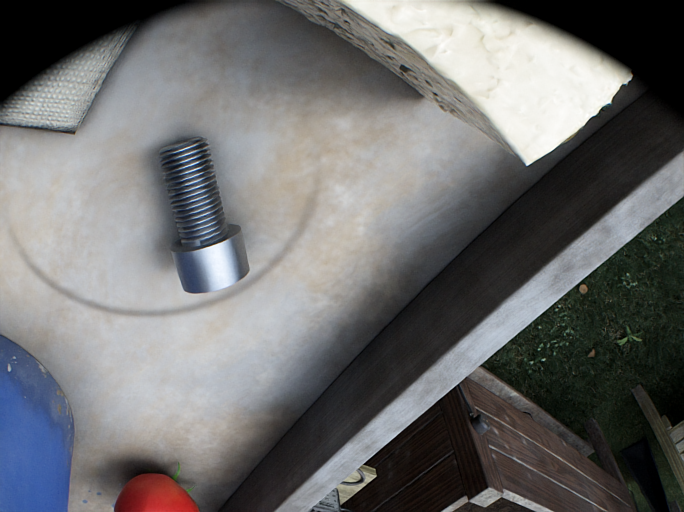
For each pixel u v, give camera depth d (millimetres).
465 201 173
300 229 182
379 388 226
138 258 181
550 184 153
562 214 146
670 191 112
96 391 248
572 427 1623
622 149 119
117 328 214
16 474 182
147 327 217
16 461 184
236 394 269
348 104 131
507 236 171
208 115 128
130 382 248
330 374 263
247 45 103
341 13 55
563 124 63
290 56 110
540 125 64
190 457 314
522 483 857
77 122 110
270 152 148
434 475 878
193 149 128
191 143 126
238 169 153
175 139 135
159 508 280
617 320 1170
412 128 141
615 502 1252
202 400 269
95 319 205
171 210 164
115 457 303
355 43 95
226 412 281
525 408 1319
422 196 171
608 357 1324
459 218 181
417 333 211
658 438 1331
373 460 1050
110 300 198
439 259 201
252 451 316
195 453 311
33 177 129
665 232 884
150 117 123
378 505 999
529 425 1045
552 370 1363
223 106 126
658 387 1438
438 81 68
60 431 234
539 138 67
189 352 236
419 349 207
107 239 168
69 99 97
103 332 214
